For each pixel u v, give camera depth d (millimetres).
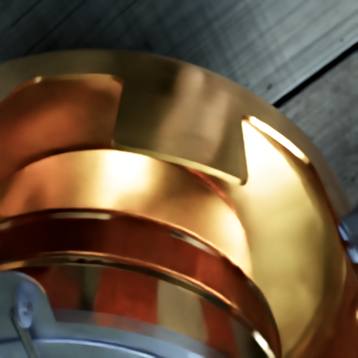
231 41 238
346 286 159
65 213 119
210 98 121
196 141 106
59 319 98
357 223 105
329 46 231
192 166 101
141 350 100
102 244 113
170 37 243
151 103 112
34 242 114
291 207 152
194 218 134
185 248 119
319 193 150
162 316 103
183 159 101
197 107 116
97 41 250
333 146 235
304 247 158
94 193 130
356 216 107
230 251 135
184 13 241
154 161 144
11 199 136
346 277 158
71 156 143
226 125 115
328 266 160
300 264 160
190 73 126
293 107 236
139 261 111
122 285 106
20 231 118
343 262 157
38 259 110
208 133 110
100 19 248
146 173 139
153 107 111
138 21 245
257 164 147
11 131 144
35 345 98
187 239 121
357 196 235
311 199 151
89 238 114
